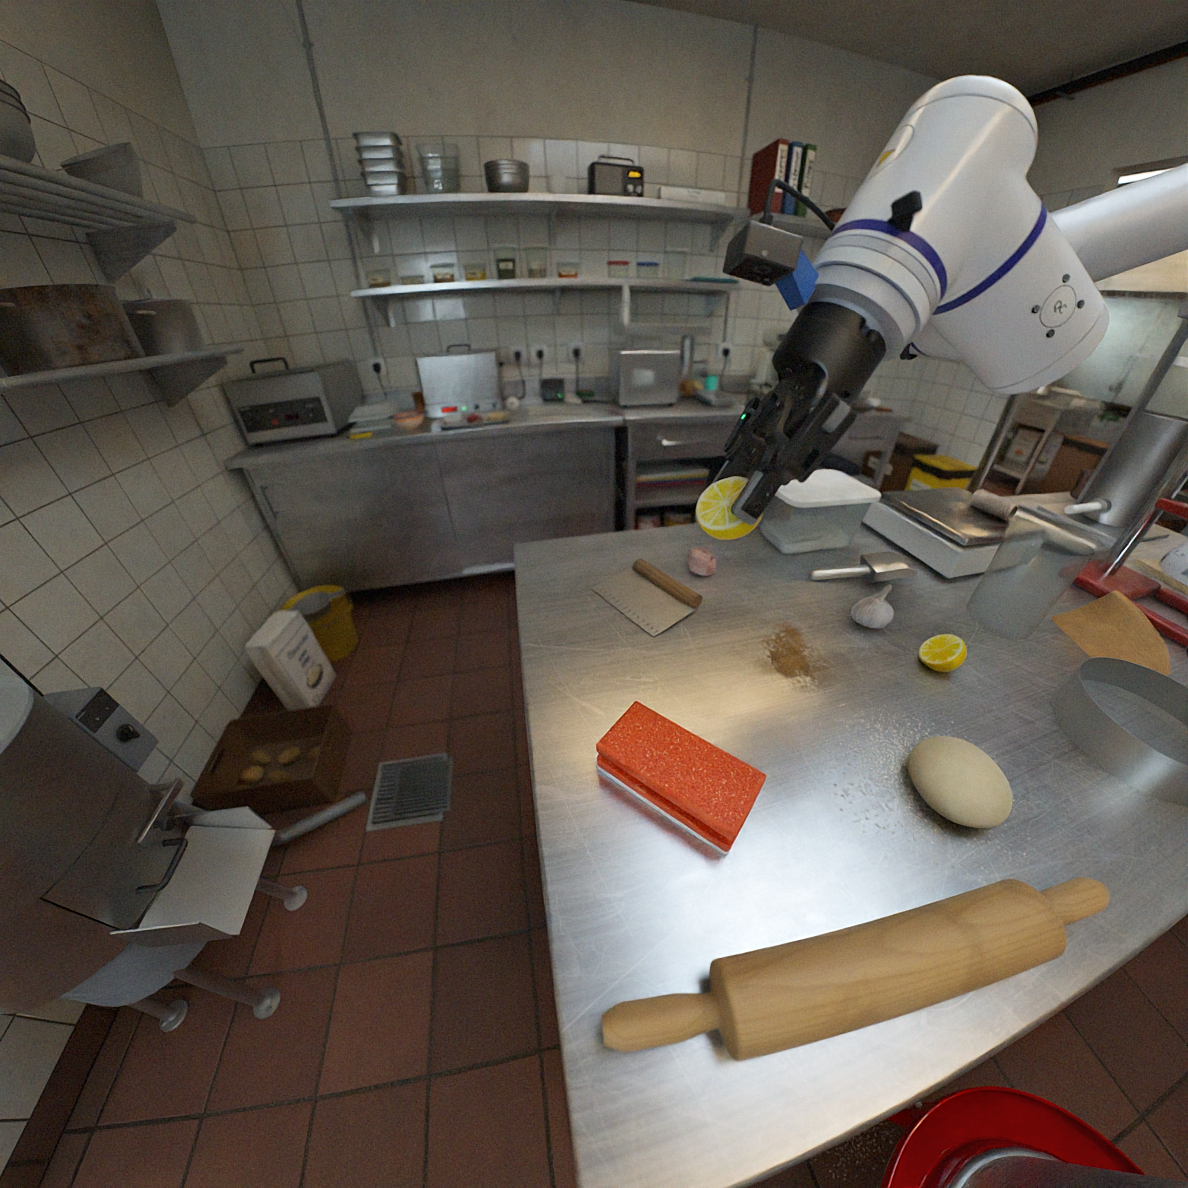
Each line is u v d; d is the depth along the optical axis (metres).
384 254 1.661
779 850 0.332
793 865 0.321
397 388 2.010
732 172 1.756
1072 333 0.252
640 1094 0.208
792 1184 0.580
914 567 0.718
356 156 1.429
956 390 2.412
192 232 1.254
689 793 0.335
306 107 1.295
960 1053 0.212
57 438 0.806
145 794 0.604
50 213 0.732
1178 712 0.398
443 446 1.673
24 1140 0.503
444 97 1.386
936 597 0.638
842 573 0.667
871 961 0.222
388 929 0.933
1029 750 0.395
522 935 0.940
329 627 1.641
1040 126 1.619
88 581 0.866
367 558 1.856
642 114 1.557
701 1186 0.175
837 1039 0.225
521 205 1.538
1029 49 1.326
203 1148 0.580
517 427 1.634
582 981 0.258
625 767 0.363
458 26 1.262
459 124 1.450
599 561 0.733
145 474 1.063
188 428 1.246
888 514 0.783
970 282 0.249
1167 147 1.235
